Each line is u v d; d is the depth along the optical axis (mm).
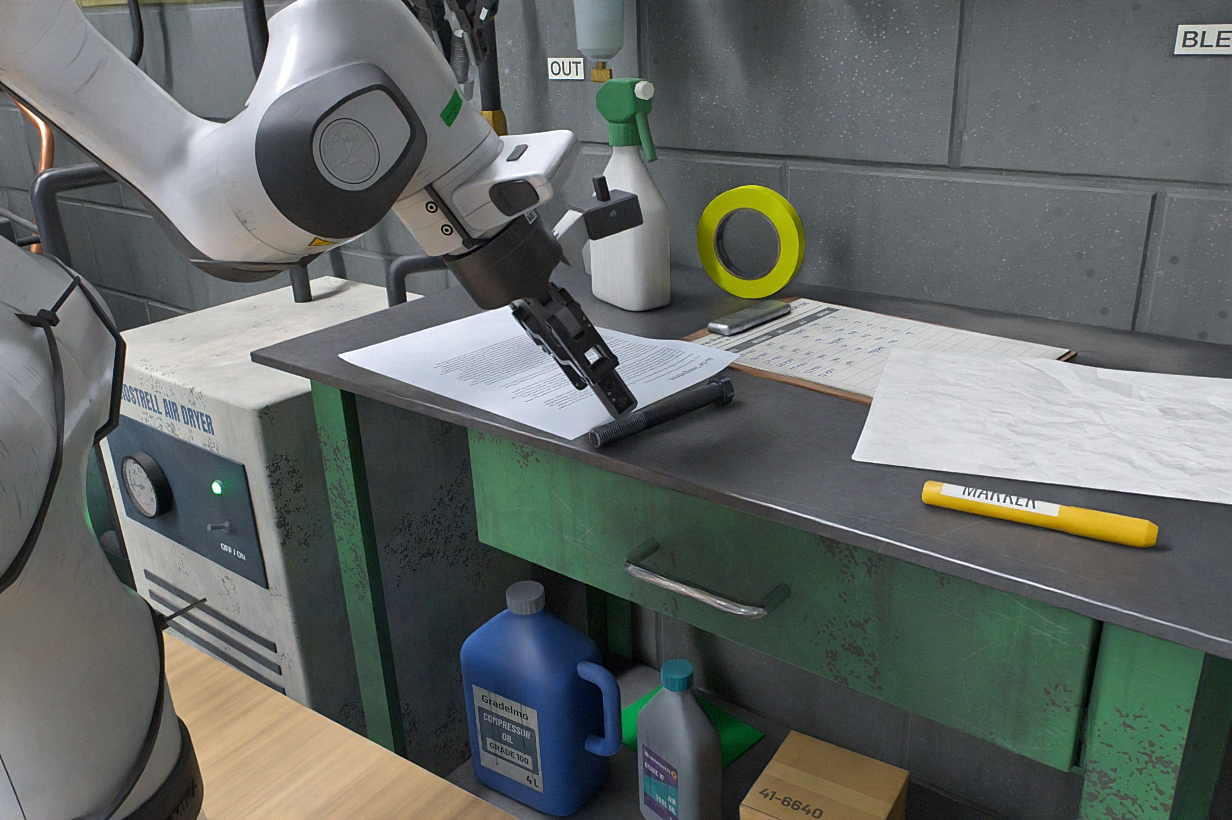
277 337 1362
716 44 1191
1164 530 643
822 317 1068
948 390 857
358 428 1133
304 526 1221
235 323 1435
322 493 1233
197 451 1240
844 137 1130
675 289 1211
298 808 671
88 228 2338
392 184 608
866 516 675
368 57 617
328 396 1062
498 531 944
